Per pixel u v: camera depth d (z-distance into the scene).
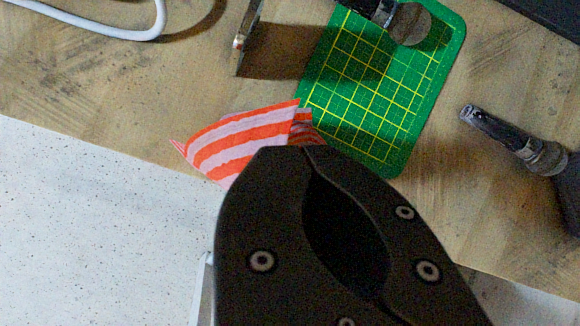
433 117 0.486
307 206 0.141
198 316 0.811
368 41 0.455
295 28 0.438
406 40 0.430
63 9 0.385
